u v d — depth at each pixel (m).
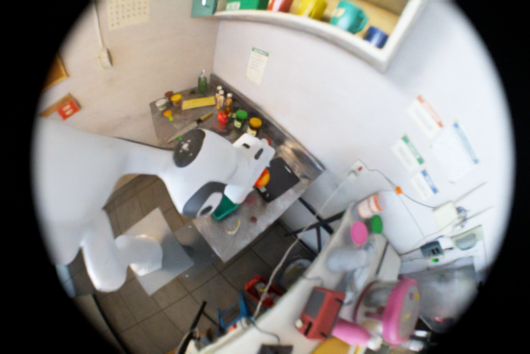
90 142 0.052
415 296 0.142
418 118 0.256
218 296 0.753
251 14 0.259
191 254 0.860
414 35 0.127
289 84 0.580
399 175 0.388
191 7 0.375
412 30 0.121
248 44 0.590
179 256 0.425
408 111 0.276
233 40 0.637
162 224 0.475
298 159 0.723
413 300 0.133
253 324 0.207
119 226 0.696
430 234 0.275
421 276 0.281
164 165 0.229
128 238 0.235
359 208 0.498
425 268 0.306
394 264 0.412
